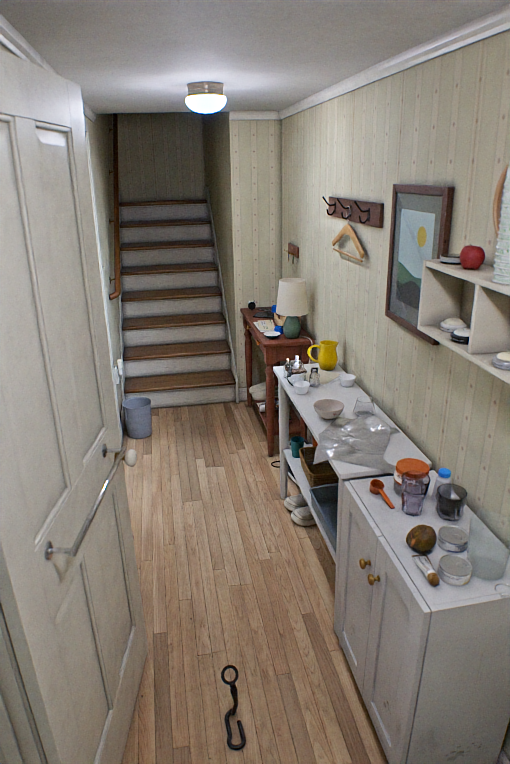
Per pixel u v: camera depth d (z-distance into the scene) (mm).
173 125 5447
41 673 1116
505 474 1521
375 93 2166
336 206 2718
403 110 1941
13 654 1075
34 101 1116
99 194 3692
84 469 1430
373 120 2213
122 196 5608
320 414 2247
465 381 1696
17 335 1058
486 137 1468
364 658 1782
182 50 1777
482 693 1462
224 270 4684
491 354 1406
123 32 1516
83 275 1467
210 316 4837
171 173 5611
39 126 1153
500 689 1471
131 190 5602
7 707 1118
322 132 2886
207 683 1997
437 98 1700
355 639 1892
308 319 3499
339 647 2141
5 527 983
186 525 2923
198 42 1671
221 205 4528
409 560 1478
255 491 3222
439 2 1274
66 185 1325
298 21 1451
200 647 2156
